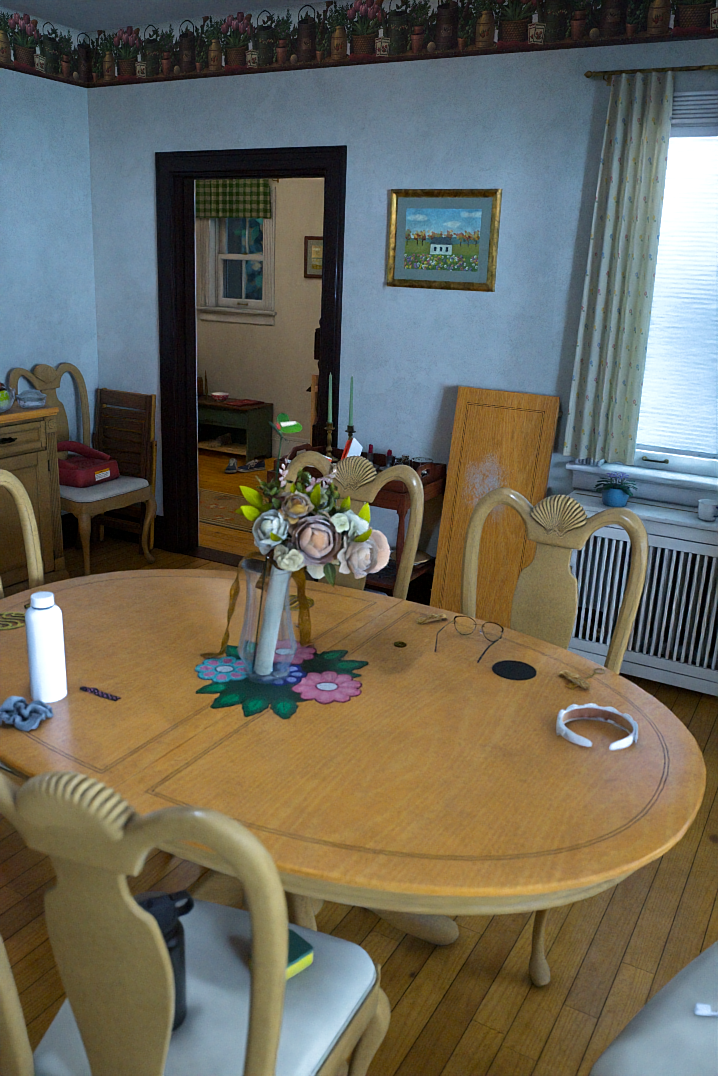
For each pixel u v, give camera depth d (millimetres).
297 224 7071
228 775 1560
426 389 4109
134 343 4923
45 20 4379
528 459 3804
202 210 7423
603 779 1592
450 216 3844
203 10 4127
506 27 3558
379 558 1875
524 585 2388
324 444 4434
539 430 3771
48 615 1739
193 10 4132
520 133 3630
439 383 4069
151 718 1742
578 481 3834
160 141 4523
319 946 1549
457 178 3805
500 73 3613
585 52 3435
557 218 3637
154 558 4918
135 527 5027
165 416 4908
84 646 2050
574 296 3676
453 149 3783
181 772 1563
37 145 4475
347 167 4046
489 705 1849
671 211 3432
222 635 2141
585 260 3620
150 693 1842
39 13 4264
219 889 2046
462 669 2010
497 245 3777
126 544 5229
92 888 1066
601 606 3932
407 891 1304
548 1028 1987
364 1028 1499
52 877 2410
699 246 3409
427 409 4130
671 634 3543
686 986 1490
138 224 4717
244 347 7603
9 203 4395
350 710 1806
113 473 4711
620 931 2293
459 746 1685
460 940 2243
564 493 3896
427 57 3743
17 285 4524
